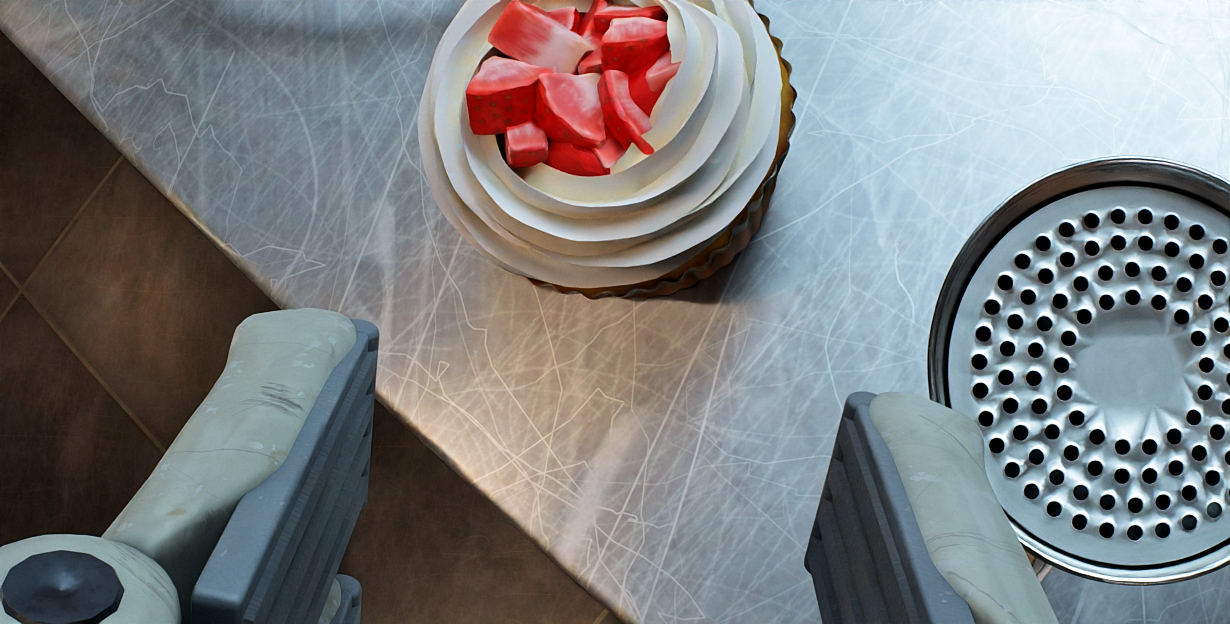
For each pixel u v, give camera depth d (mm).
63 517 1239
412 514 1160
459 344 262
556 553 249
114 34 298
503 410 257
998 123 247
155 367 1250
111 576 81
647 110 214
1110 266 150
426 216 269
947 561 100
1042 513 145
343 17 284
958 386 151
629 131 211
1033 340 150
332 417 109
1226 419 143
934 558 101
